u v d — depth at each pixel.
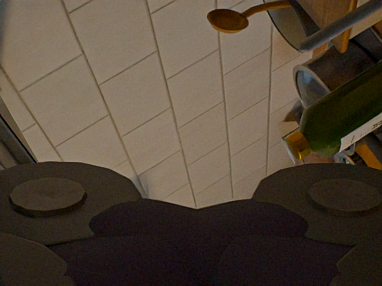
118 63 1.078
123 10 0.974
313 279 0.065
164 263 0.068
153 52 1.109
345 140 0.905
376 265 0.067
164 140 1.400
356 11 0.631
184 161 1.546
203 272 0.068
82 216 0.076
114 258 0.067
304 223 0.075
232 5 1.124
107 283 0.065
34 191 0.080
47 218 0.075
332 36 0.628
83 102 1.114
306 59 1.463
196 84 1.280
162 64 1.155
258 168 1.870
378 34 1.130
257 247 0.070
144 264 0.067
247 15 0.934
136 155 1.384
